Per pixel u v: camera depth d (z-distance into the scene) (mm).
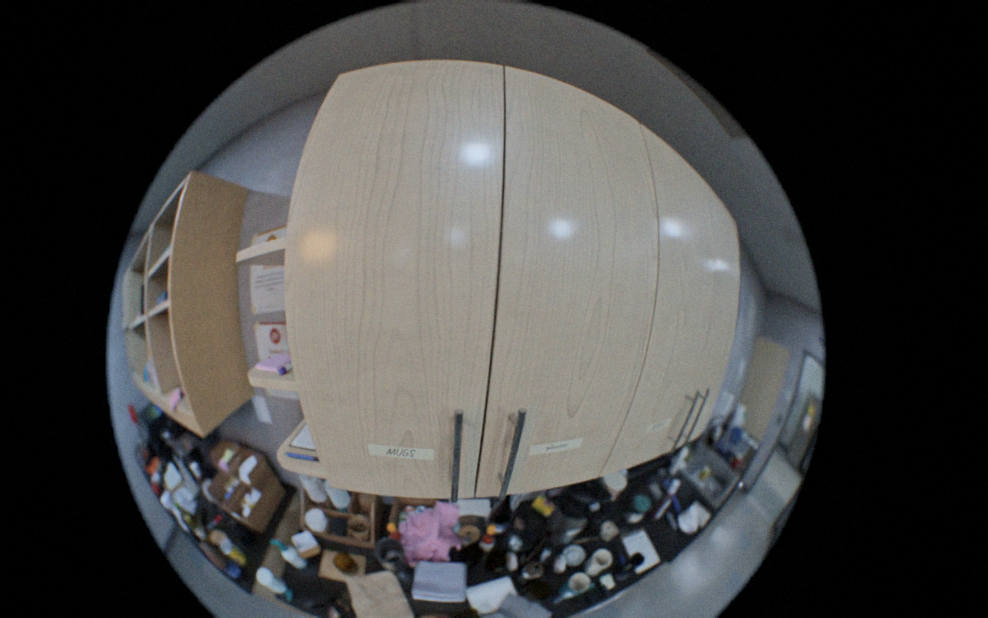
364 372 281
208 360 363
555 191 225
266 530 469
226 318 440
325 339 261
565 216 238
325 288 240
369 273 242
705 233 244
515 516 806
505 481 320
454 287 258
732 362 872
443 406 308
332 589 366
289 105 227
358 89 128
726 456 779
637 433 384
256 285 490
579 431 352
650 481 868
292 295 236
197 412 295
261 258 250
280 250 234
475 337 281
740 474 531
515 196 226
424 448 330
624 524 656
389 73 121
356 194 206
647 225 243
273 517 549
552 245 250
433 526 651
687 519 482
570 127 184
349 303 251
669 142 320
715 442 988
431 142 191
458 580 472
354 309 254
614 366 317
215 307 378
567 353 300
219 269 362
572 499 565
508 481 319
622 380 329
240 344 527
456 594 417
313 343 261
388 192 211
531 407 323
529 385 310
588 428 353
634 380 333
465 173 212
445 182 214
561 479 393
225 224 321
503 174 223
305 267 227
